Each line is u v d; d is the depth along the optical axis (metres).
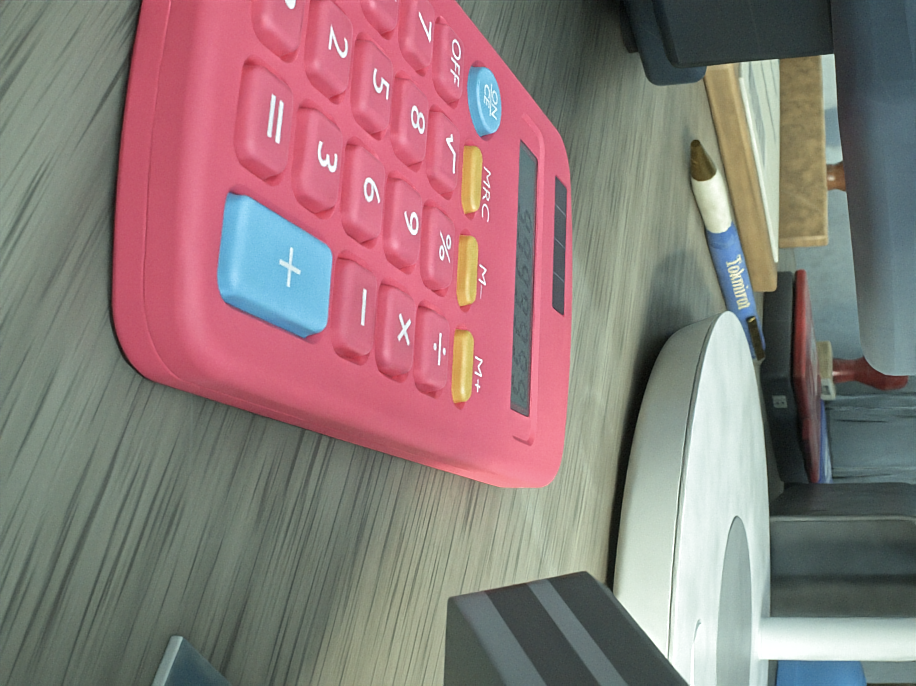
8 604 0.077
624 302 0.258
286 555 0.115
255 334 0.094
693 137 0.360
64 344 0.085
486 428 0.145
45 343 0.083
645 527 0.228
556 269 0.177
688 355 0.262
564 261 0.181
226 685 0.100
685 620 0.224
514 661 0.087
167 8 0.092
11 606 0.078
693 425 0.238
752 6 0.200
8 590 0.077
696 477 0.240
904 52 0.139
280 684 0.112
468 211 0.142
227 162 0.091
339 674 0.124
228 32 0.092
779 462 0.553
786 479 0.565
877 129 0.137
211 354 0.089
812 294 0.773
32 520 0.080
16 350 0.080
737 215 0.440
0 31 0.078
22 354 0.080
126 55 0.093
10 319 0.079
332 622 0.123
